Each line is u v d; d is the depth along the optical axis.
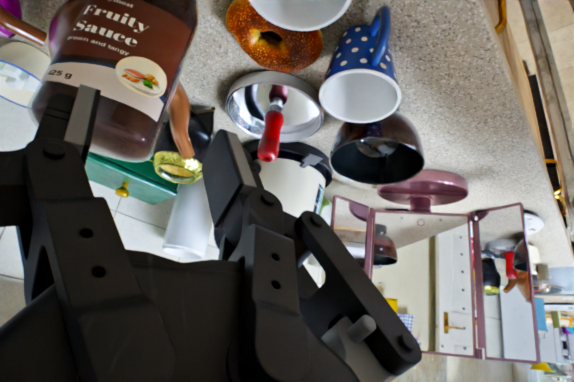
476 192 0.659
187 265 0.079
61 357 0.050
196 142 0.475
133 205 0.642
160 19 0.225
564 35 1.276
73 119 0.094
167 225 0.688
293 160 0.577
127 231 0.625
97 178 0.541
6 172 0.074
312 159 0.548
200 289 0.075
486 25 0.330
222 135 0.137
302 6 0.279
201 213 0.629
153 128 0.211
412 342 0.095
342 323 0.100
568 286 1.284
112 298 0.056
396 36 0.360
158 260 0.076
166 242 0.604
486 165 0.566
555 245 0.868
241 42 0.369
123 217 0.624
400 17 0.338
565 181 0.712
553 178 1.173
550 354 2.173
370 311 0.099
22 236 0.080
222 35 0.391
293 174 0.569
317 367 0.075
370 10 0.336
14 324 0.051
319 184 0.600
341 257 0.112
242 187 0.117
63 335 0.053
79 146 0.088
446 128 0.492
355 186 0.709
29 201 0.078
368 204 0.785
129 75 0.203
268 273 0.081
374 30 0.329
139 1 0.222
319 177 0.602
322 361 0.077
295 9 0.278
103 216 0.068
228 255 0.114
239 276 0.084
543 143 1.240
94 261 0.059
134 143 0.205
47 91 0.184
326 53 0.397
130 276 0.061
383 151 0.491
